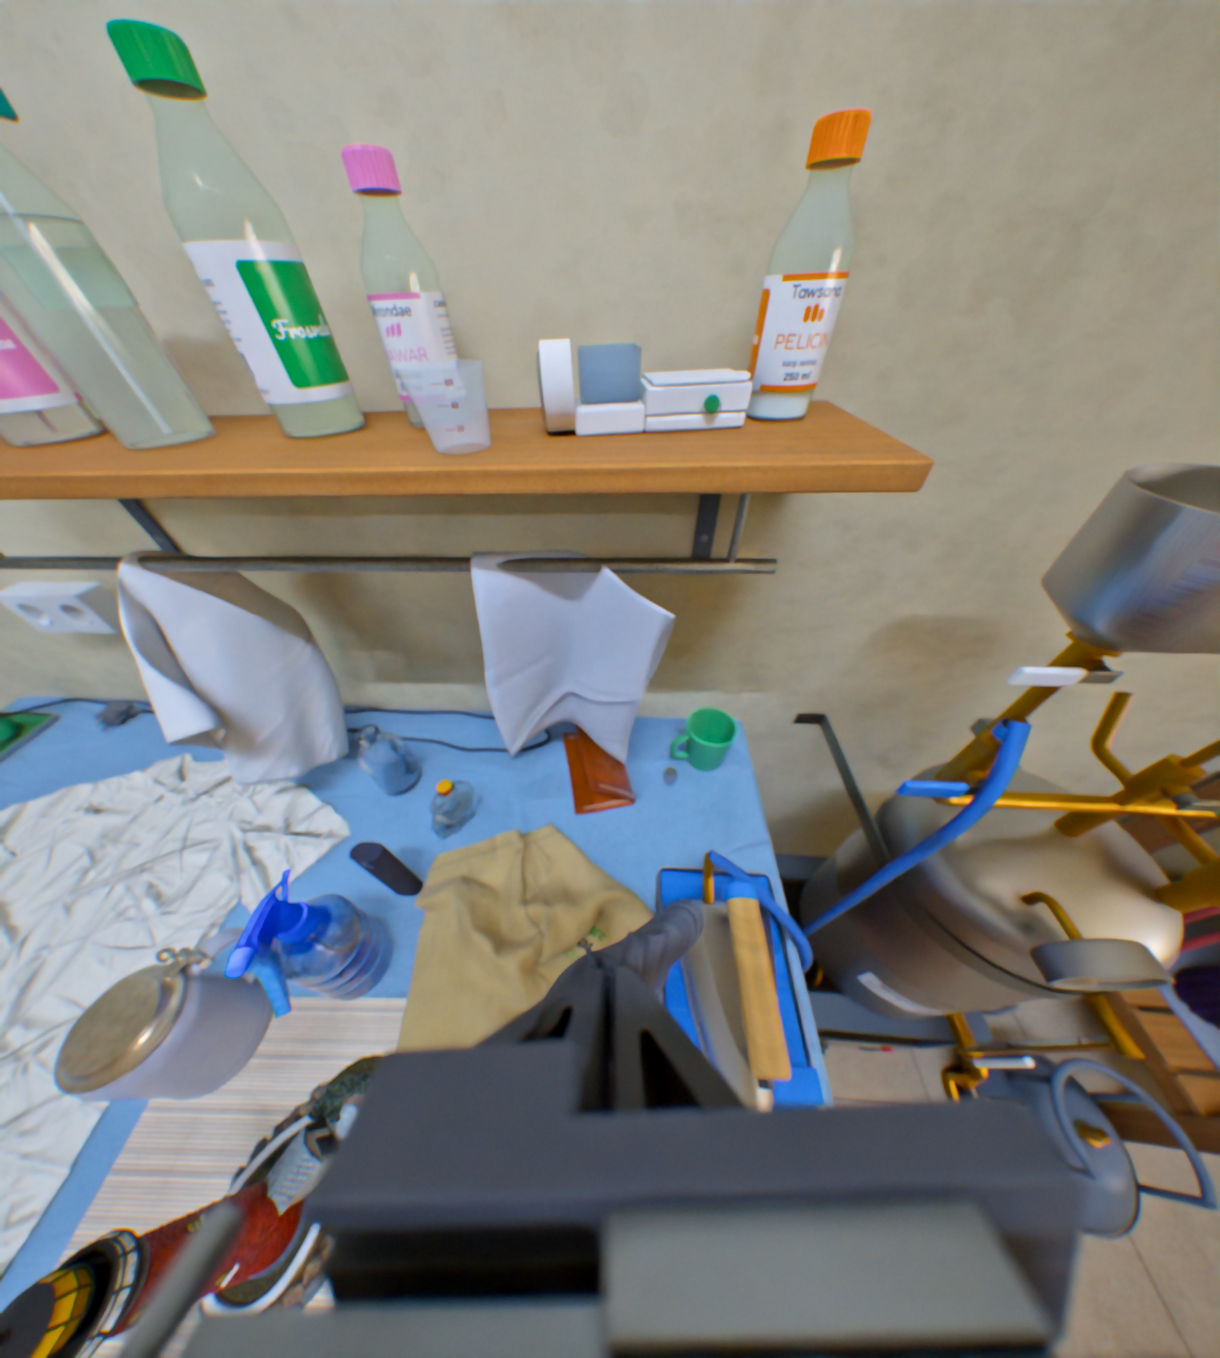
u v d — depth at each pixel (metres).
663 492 0.265
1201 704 0.624
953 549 0.476
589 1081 0.062
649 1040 0.084
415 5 0.252
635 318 0.349
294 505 0.496
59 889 0.531
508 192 0.304
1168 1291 0.734
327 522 0.509
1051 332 0.337
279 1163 0.315
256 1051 0.408
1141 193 0.283
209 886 0.528
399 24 0.257
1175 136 0.266
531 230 0.317
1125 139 0.268
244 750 0.492
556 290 0.340
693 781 0.621
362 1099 0.054
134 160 0.305
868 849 0.575
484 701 0.746
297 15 0.257
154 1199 0.342
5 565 0.402
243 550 0.548
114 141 0.299
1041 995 0.432
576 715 0.554
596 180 0.296
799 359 0.287
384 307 0.284
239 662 0.460
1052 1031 0.992
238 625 0.459
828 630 0.574
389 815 0.597
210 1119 0.375
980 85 0.258
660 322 0.350
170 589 0.407
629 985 0.094
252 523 0.518
